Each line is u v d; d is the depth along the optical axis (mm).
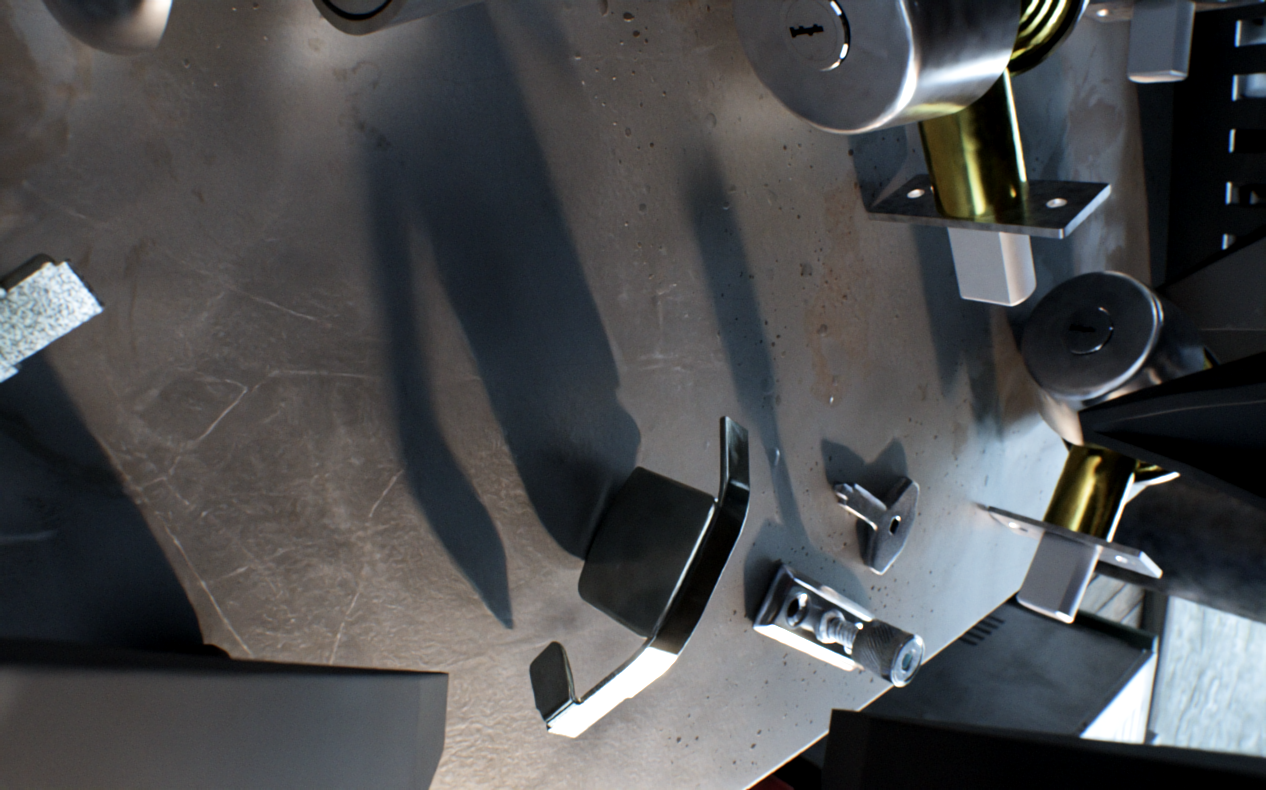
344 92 136
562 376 172
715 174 189
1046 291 296
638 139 174
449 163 150
